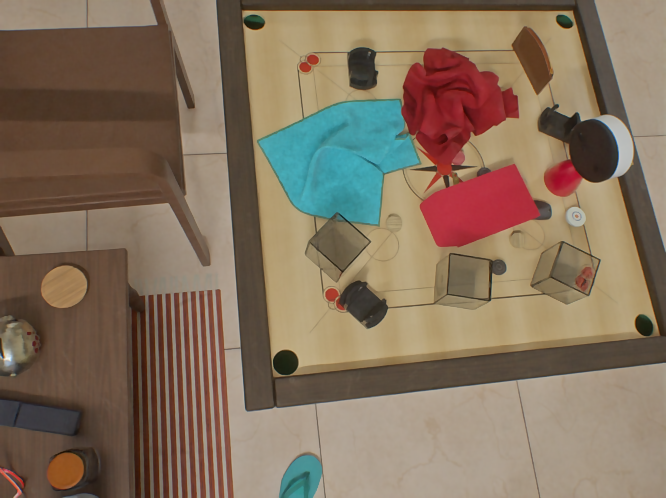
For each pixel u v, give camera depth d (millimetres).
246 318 976
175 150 1318
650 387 1779
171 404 1559
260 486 1537
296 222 1059
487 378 1007
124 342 1190
